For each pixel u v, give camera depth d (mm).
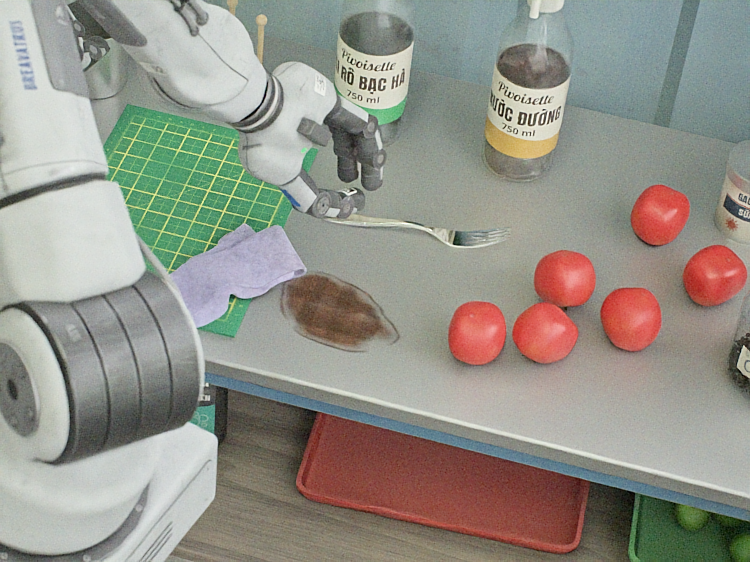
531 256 2058
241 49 1685
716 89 2304
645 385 1939
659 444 1886
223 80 1674
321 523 2214
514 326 1926
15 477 1362
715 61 2278
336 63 2110
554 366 1948
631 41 2297
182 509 1531
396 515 2205
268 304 1976
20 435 1322
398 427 1939
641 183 2155
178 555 2181
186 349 1323
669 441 1889
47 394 1282
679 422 1908
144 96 2191
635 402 1922
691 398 1932
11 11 1334
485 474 2281
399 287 2009
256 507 2222
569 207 2117
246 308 1965
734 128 2336
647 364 1960
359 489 2249
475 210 2101
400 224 2059
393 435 2312
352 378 1914
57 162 1314
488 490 2264
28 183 1307
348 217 1918
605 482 1914
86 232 1311
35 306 1296
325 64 2258
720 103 2317
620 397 1925
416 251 2049
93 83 2161
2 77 1322
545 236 2081
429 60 2386
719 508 1897
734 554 2199
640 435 1892
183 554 2177
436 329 1971
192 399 1338
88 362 1282
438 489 2259
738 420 1916
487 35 2365
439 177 2135
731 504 1863
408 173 2135
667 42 2304
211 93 1669
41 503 1365
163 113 2168
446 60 2379
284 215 2067
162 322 1318
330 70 2251
